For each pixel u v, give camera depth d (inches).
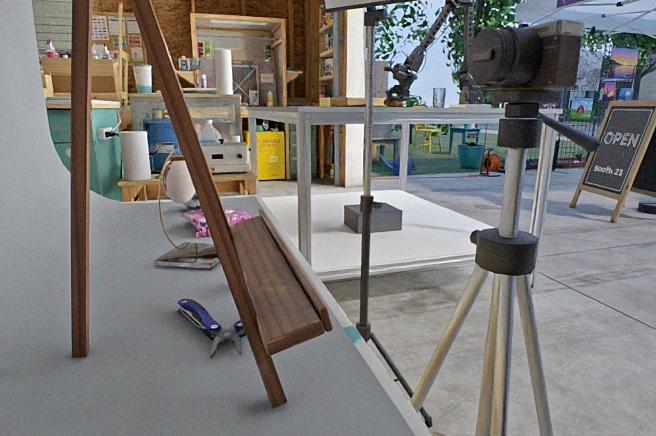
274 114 74.83
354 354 15.29
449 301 74.28
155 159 91.23
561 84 16.56
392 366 43.93
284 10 215.10
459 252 72.28
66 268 22.62
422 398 25.67
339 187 180.51
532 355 22.72
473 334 63.38
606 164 134.05
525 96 17.61
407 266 69.77
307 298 12.42
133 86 202.85
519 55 16.35
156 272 22.92
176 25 202.00
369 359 15.16
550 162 73.76
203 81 116.86
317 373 14.27
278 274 14.47
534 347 22.50
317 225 88.37
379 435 11.54
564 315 69.20
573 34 16.14
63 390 13.25
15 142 28.77
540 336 62.78
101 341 16.09
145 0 11.31
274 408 12.58
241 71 197.29
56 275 21.51
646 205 138.12
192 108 177.45
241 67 196.92
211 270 23.26
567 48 16.19
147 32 11.32
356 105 66.16
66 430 11.59
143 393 13.17
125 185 78.65
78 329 14.74
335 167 180.55
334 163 179.74
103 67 97.81
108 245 27.16
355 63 168.85
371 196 39.96
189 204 35.92
